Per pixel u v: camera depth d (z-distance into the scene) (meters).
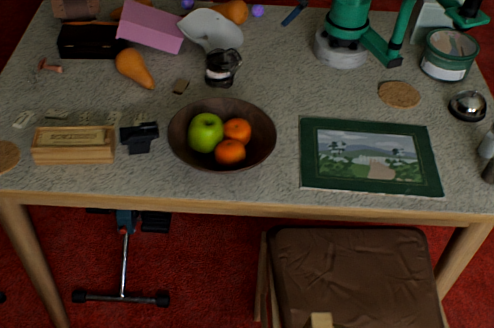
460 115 1.183
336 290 1.175
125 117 1.154
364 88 1.259
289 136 1.132
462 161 1.099
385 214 1.009
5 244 1.783
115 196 1.001
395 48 1.174
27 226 1.199
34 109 1.160
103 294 1.667
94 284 1.690
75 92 1.206
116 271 1.727
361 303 1.155
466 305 1.690
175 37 1.281
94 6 1.374
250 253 1.796
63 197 1.006
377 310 1.144
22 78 1.234
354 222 1.906
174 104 1.191
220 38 1.359
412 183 1.045
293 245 1.255
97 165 1.051
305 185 1.030
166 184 1.024
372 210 1.003
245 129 1.056
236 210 1.110
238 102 1.111
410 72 1.311
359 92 1.247
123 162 1.060
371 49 1.241
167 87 1.232
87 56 1.290
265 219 1.899
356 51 1.284
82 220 1.865
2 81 1.224
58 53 1.309
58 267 1.729
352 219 1.119
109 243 1.802
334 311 1.139
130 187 1.015
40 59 1.289
